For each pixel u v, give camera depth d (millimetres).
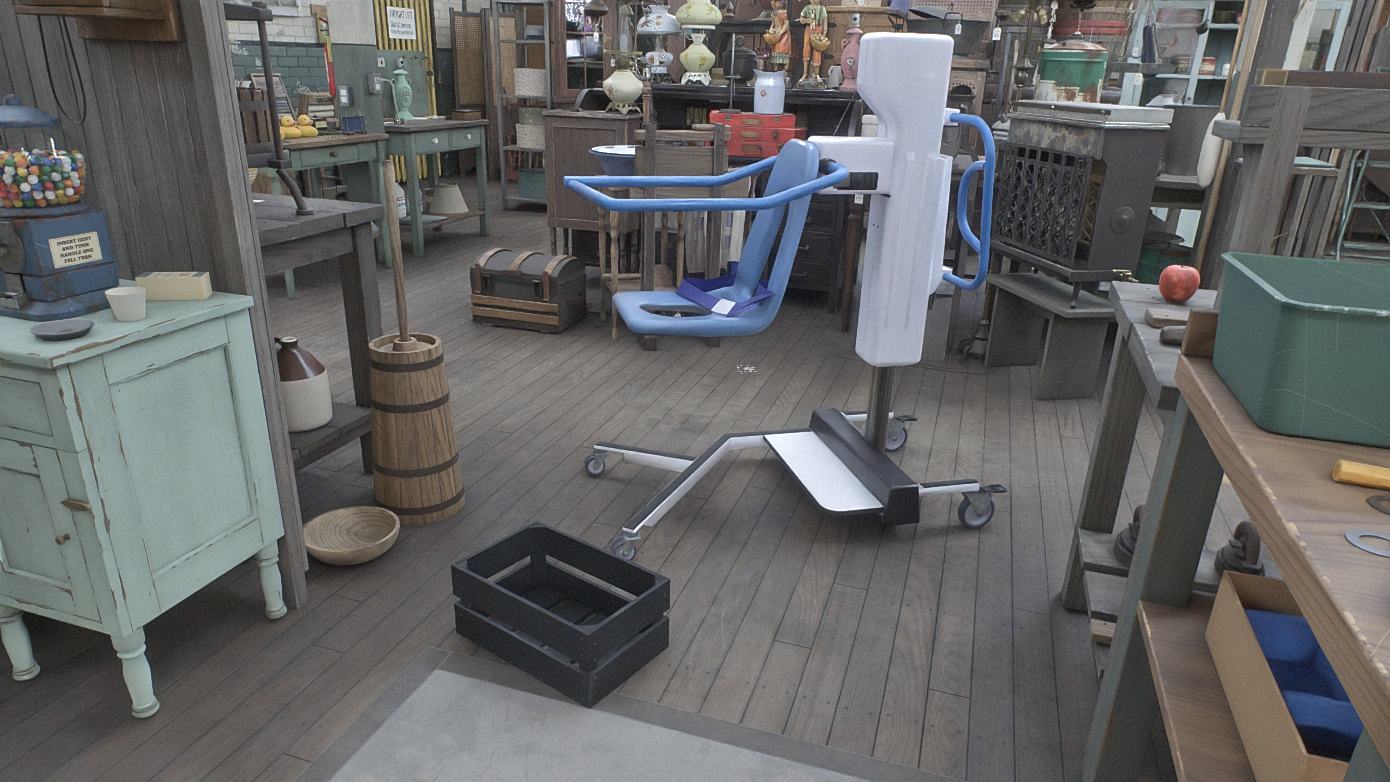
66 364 1389
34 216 1502
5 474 1539
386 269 5165
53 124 1511
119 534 1542
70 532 1522
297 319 4160
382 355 2249
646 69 4083
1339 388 858
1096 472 1980
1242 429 909
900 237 2318
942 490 2383
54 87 1759
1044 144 3323
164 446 1616
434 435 2346
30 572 1615
